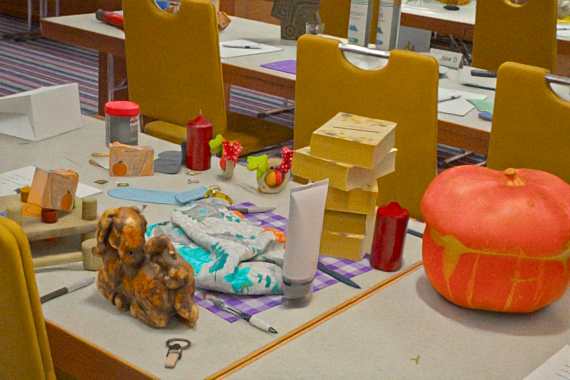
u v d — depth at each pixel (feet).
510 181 4.544
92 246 4.738
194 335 4.206
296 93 8.070
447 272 4.487
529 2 12.194
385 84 7.553
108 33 11.082
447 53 10.501
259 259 4.824
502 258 4.337
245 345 4.152
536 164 7.369
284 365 4.010
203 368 3.939
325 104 7.946
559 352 4.260
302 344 4.197
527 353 4.265
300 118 8.147
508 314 4.636
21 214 4.762
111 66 12.521
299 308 4.537
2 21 24.829
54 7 24.690
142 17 9.880
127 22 10.050
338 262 5.094
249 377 3.896
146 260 4.293
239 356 4.056
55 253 4.952
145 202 5.774
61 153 6.586
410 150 7.677
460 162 15.451
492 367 4.119
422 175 7.711
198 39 9.506
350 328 4.376
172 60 9.851
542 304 4.472
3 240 3.421
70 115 7.097
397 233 4.937
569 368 4.125
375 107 7.691
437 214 4.494
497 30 12.742
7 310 3.575
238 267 4.655
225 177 6.262
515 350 4.284
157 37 9.857
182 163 6.486
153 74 10.111
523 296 4.395
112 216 4.279
